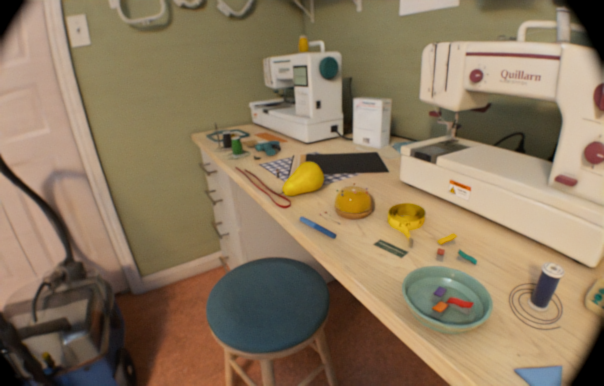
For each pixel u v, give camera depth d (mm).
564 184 370
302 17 1368
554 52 344
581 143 337
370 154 830
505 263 381
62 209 1171
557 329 272
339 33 1180
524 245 413
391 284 367
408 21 880
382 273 387
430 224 489
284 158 876
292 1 1317
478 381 239
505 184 432
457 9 731
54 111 1038
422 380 948
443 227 478
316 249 457
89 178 1161
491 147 576
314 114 964
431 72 534
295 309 699
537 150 657
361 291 371
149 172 1278
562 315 287
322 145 981
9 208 1055
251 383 796
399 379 962
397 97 1011
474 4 686
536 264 371
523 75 394
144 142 1225
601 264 348
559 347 252
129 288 1442
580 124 332
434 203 556
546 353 250
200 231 1500
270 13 1290
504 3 620
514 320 294
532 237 409
